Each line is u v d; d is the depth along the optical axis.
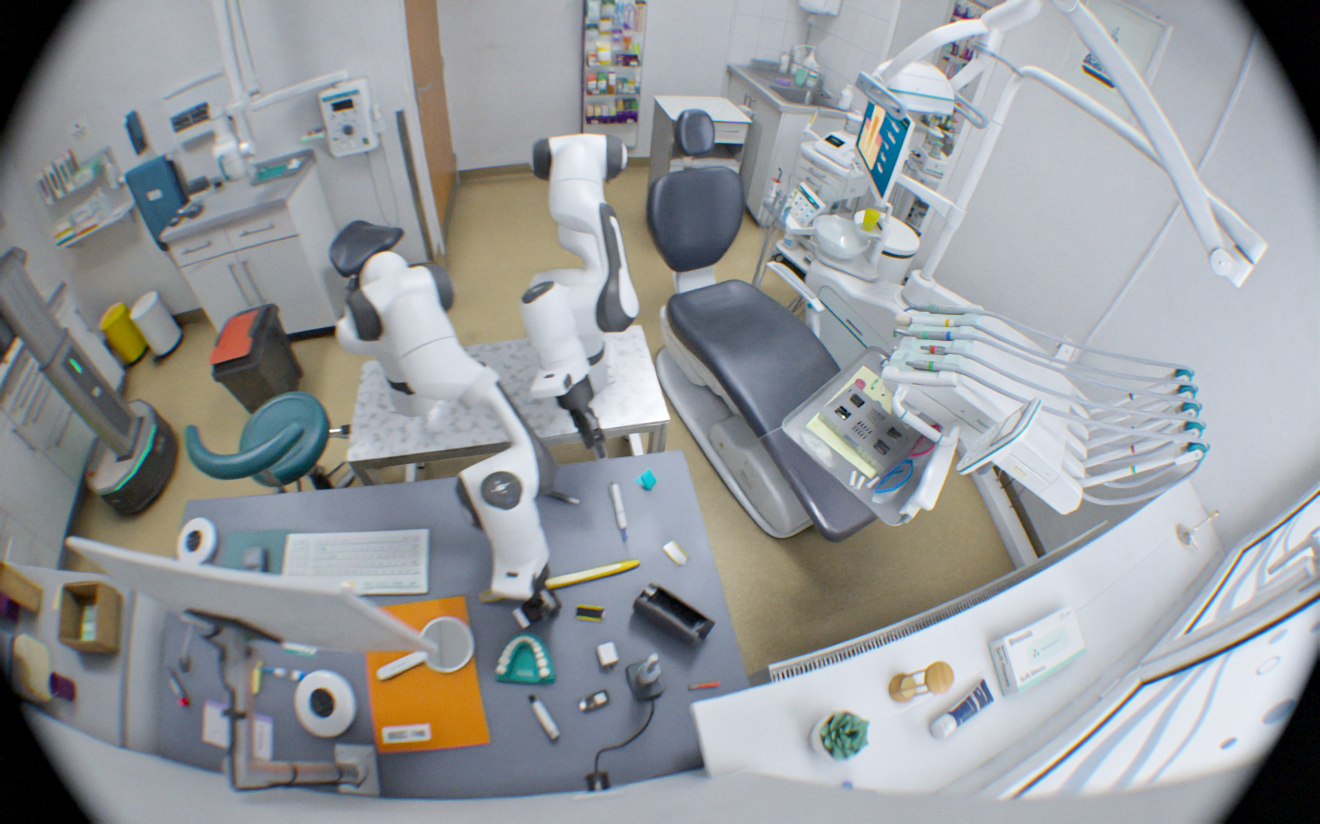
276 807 0.377
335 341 2.315
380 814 0.459
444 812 0.516
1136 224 1.144
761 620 1.657
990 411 0.860
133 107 1.191
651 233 1.927
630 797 0.562
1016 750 0.598
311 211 1.917
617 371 1.493
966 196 1.300
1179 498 0.971
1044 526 1.756
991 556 1.844
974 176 1.241
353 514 1.003
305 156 1.847
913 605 1.704
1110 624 0.743
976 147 1.853
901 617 1.673
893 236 2.074
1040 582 0.819
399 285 0.804
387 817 0.441
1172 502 0.961
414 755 0.705
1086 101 0.734
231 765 0.346
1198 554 0.842
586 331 0.926
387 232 2.023
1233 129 0.615
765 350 1.845
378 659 0.808
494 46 2.651
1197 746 0.231
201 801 0.281
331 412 2.037
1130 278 1.225
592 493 1.107
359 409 1.321
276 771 0.418
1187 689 0.381
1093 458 0.803
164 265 1.943
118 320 1.835
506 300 2.589
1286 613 0.260
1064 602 0.786
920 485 0.959
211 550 0.854
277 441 1.062
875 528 1.917
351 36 1.507
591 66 2.878
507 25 2.555
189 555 0.822
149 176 1.454
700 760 0.764
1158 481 1.168
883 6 2.108
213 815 0.241
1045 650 0.678
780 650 1.588
